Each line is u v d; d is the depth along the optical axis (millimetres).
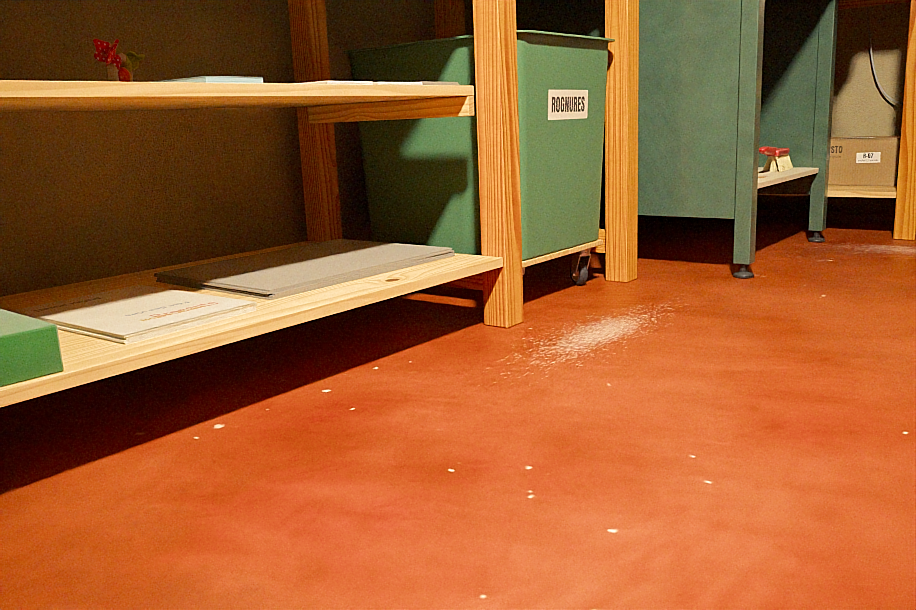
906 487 861
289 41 1879
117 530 840
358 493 901
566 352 1405
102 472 986
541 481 911
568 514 833
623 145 1897
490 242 1566
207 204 1752
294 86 1189
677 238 2617
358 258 1518
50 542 821
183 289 1369
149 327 1057
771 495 856
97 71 1535
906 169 2367
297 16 1770
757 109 1874
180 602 706
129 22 1574
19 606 710
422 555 766
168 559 778
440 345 1483
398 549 779
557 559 749
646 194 2082
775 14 2387
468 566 744
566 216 1777
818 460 935
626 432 1041
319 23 1783
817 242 2425
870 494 849
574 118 1743
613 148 1914
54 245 1505
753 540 768
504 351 1427
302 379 1317
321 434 1078
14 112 1427
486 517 834
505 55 1485
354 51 1798
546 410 1131
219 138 1759
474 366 1348
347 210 2078
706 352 1371
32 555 796
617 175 1922
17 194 1445
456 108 1530
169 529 837
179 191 1696
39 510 892
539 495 878
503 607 679
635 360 1343
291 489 918
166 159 1665
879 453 947
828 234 2569
